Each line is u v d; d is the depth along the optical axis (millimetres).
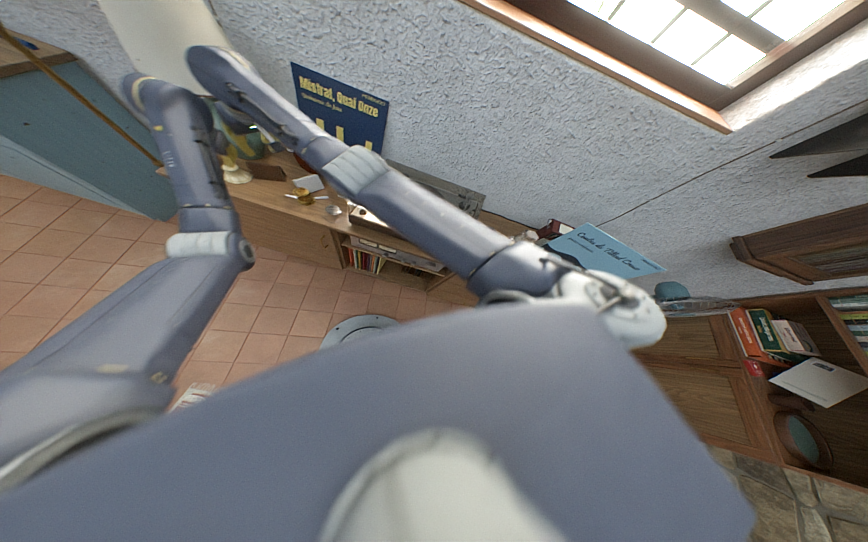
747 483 1071
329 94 679
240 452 68
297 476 69
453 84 586
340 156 344
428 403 88
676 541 90
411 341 97
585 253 745
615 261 712
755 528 1001
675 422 115
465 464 71
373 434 79
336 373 84
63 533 54
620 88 515
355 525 59
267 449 70
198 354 1091
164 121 346
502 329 112
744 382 1032
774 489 1009
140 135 1030
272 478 68
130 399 162
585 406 105
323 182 836
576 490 88
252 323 1210
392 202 306
